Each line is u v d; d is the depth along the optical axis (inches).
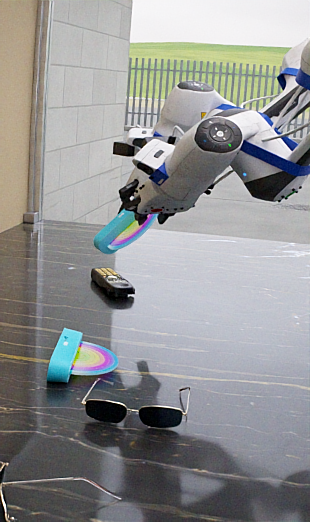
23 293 61.97
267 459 35.97
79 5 112.57
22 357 47.82
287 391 44.63
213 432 38.76
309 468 35.14
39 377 44.77
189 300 62.69
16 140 85.50
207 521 30.19
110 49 133.84
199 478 33.86
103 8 125.22
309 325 57.62
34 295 61.60
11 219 87.90
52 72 106.34
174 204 49.27
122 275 69.46
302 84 38.82
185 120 54.19
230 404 42.43
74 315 57.05
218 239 87.89
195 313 59.24
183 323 56.62
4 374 44.84
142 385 44.55
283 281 70.47
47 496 31.47
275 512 31.06
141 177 57.41
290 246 86.35
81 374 44.17
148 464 34.98
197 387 44.68
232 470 34.75
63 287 64.44
